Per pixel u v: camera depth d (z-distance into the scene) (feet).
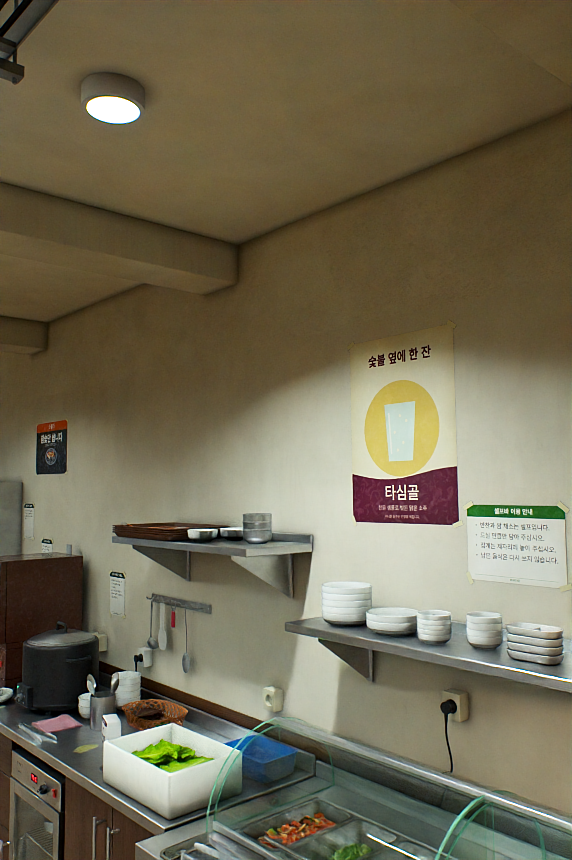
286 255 9.041
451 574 7.009
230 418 9.749
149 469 11.234
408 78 5.815
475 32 5.230
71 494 13.208
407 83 5.887
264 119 6.450
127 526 9.511
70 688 10.397
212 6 4.928
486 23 4.291
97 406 12.609
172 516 10.694
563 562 6.165
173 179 7.696
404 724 7.349
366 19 5.076
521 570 6.453
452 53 5.482
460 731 6.855
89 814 8.142
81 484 12.929
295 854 5.772
